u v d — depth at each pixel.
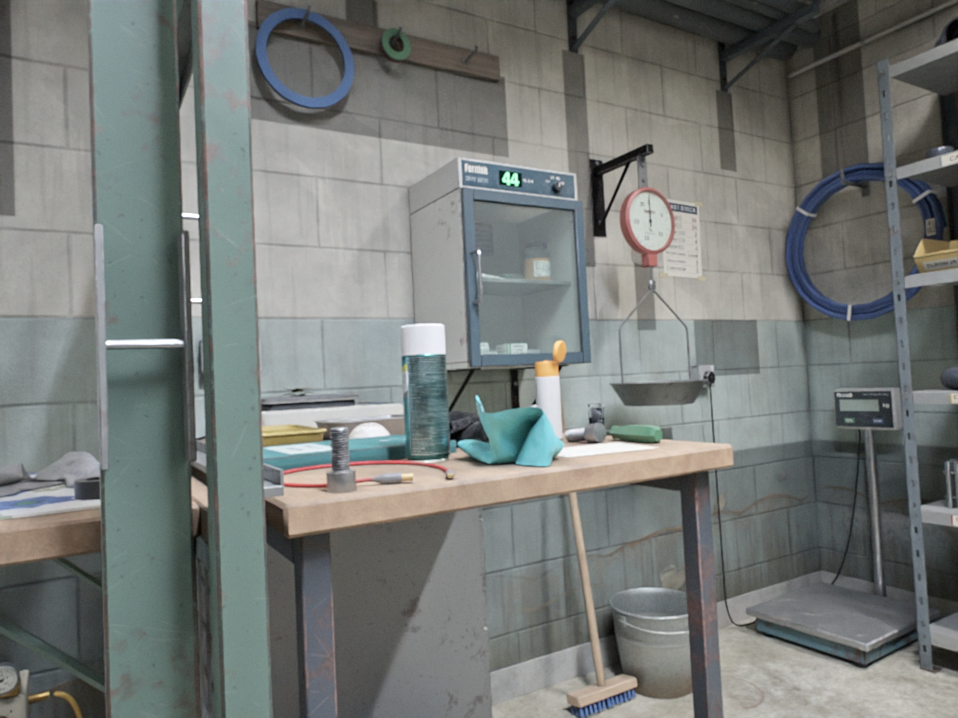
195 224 1.724
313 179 1.888
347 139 1.947
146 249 0.597
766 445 2.813
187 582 0.599
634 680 2.066
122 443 0.579
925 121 2.545
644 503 2.448
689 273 2.636
